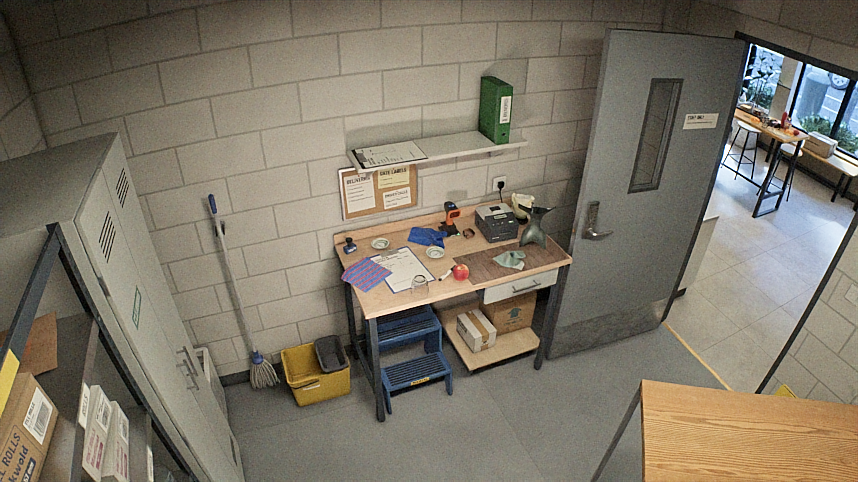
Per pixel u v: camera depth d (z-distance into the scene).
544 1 2.301
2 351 0.593
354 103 2.241
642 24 2.592
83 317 1.022
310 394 2.728
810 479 1.281
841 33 1.652
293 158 2.271
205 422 1.807
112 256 1.161
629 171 2.388
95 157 1.233
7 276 0.932
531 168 2.862
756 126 4.257
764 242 4.195
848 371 1.901
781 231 4.362
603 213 2.497
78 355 0.920
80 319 1.016
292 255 2.558
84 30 1.577
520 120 2.647
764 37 2.022
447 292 2.285
